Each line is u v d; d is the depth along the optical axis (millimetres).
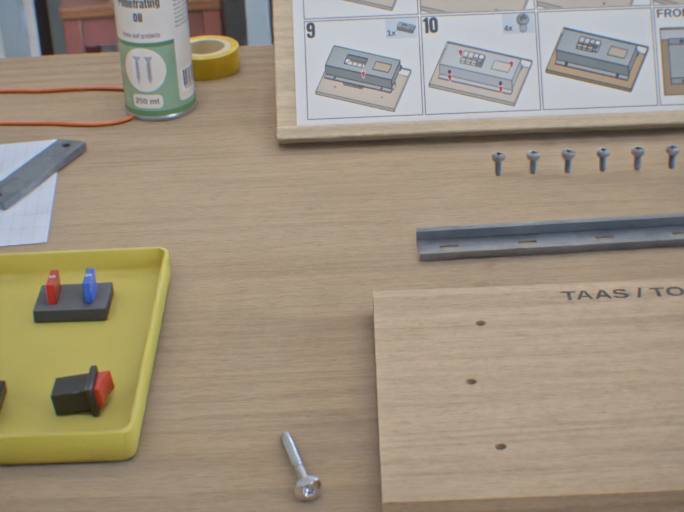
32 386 836
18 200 1048
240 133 1136
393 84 1107
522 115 1103
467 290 884
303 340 873
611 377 797
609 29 1109
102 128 1156
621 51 1107
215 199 1039
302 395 823
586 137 1104
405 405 782
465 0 1114
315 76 1109
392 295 882
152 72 1143
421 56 1109
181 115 1167
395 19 1113
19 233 1005
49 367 853
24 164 1087
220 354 863
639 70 1106
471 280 926
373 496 742
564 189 1030
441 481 725
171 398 826
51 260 941
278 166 1082
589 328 841
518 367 809
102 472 769
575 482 719
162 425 803
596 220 973
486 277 928
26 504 747
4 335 886
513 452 743
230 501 743
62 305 896
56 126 1163
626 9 1111
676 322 843
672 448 740
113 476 765
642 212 996
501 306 866
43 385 837
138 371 846
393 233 984
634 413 767
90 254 939
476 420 768
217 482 757
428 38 1111
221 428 799
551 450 743
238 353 863
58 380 815
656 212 995
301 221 1005
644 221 973
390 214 1008
